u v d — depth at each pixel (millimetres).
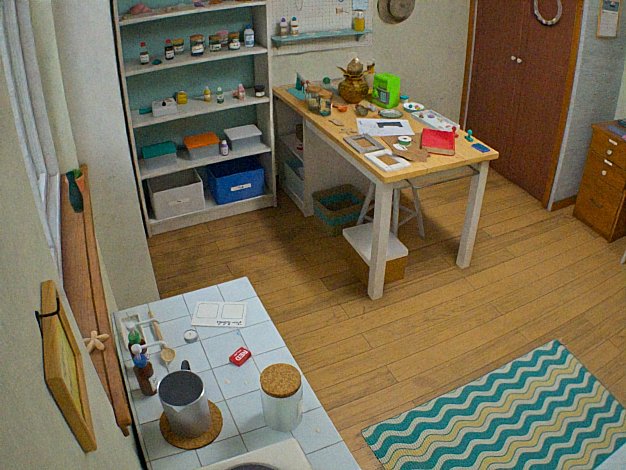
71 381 524
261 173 3373
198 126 3282
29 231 544
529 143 3537
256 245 3164
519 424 2006
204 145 3133
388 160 2403
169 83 3042
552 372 2238
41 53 1440
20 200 524
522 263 2973
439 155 2467
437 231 3271
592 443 1862
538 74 3248
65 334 577
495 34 3524
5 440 259
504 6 3331
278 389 1021
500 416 2054
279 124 3487
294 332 2545
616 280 2795
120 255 2026
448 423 2049
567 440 1898
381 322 2594
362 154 2468
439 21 3623
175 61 2768
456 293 2764
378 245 2535
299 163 3665
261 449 982
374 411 2130
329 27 3284
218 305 1435
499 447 1918
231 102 3057
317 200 3210
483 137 4019
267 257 3062
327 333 2537
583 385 2146
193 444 1044
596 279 2814
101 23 1525
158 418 1109
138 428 1081
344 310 2675
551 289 2759
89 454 512
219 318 1391
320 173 3296
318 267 2979
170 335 1339
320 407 1145
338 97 3163
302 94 3205
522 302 2679
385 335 2516
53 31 1421
